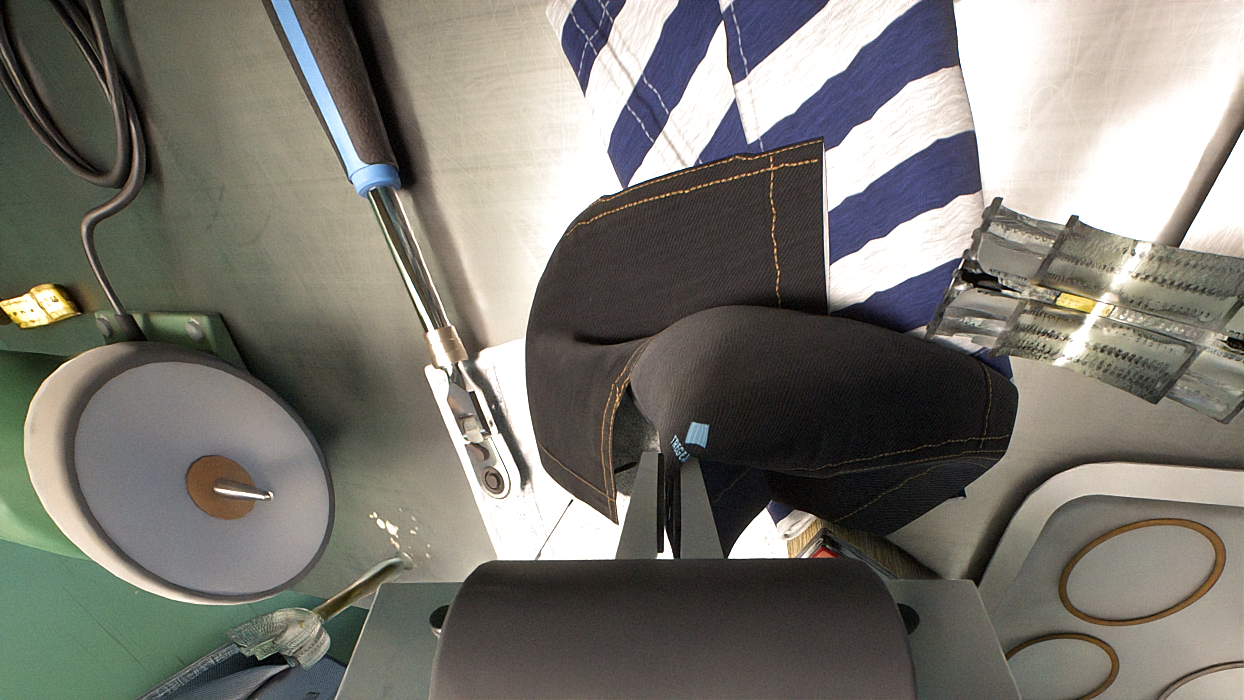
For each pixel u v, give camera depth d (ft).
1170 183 0.601
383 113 0.840
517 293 0.947
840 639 0.178
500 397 1.086
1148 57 0.553
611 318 0.876
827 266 0.714
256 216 1.033
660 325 0.852
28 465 0.766
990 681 0.246
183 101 0.940
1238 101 0.550
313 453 1.107
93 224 1.100
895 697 0.171
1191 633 0.905
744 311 0.595
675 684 0.175
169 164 1.028
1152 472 0.733
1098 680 1.023
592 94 0.699
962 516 0.920
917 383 0.609
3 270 1.393
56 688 1.923
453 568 1.523
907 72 0.558
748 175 0.686
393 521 1.484
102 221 1.174
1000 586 0.916
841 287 0.725
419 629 0.276
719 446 0.482
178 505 0.912
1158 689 0.992
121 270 1.246
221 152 0.975
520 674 0.179
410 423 1.231
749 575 0.202
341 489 1.475
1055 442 0.801
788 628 0.181
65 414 0.743
